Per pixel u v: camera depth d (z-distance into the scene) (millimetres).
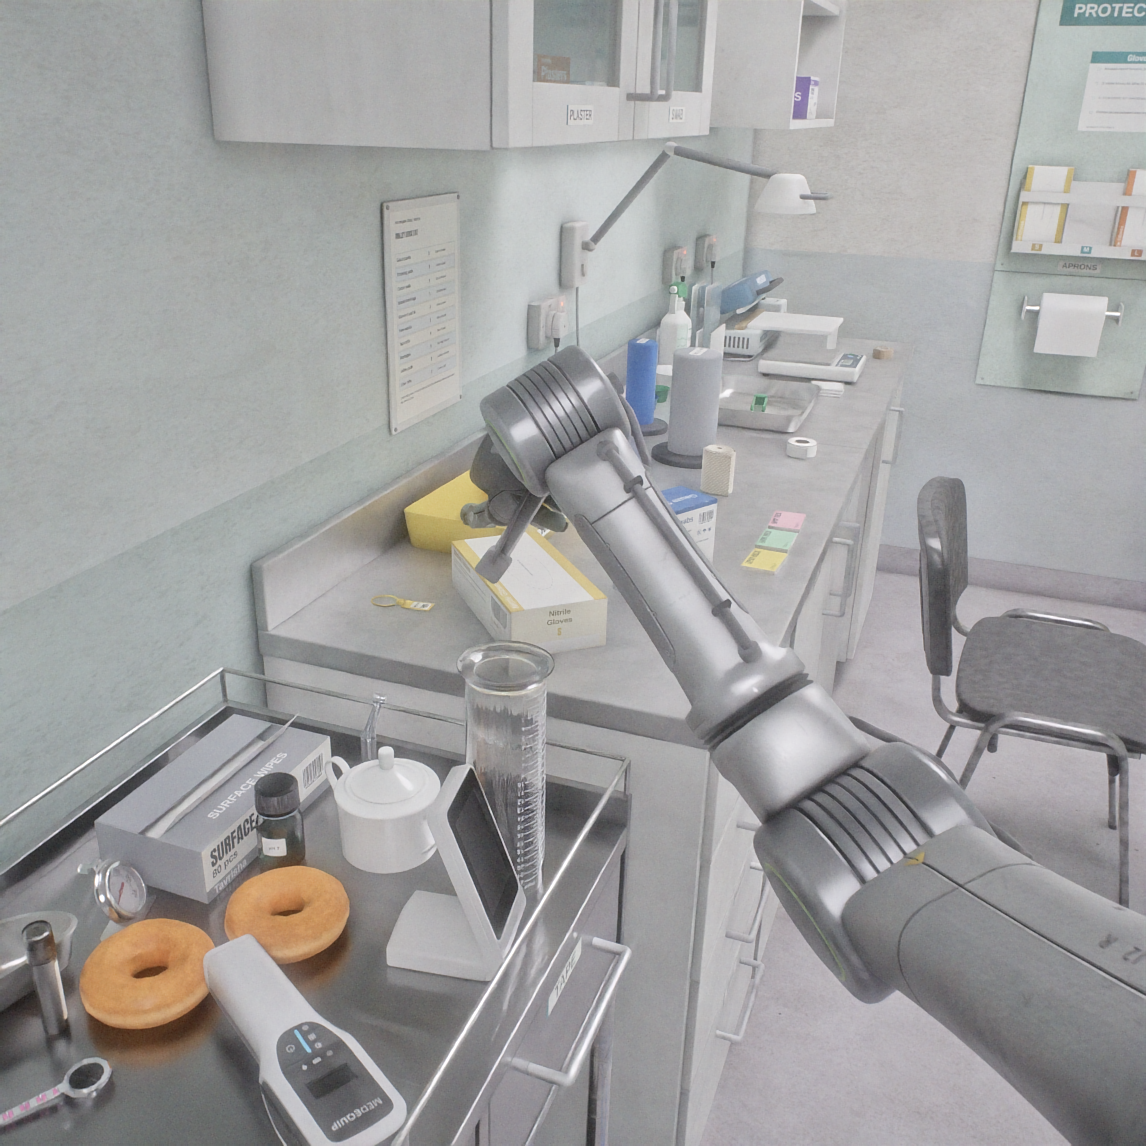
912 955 459
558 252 2146
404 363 1623
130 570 1156
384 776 1018
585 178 2219
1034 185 3283
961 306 3553
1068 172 3239
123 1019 825
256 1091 792
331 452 1488
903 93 3396
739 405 2463
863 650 3376
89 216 1027
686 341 2655
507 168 1866
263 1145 752
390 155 1508
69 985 883
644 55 1389
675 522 655
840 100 3466
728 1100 1837
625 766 1056
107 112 1027
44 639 1058
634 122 1395
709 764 1241
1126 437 3516
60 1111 773
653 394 2242
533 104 1096
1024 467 3659
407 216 1563
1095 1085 332
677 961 1338
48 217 983
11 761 1044
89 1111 774
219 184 1190
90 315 1048
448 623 1415
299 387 1392
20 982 854
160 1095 788
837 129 3499
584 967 1027
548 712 1269
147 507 1165
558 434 669
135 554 1159
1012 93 3293
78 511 1073
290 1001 792
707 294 2726
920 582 2223
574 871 1027
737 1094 1849
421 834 1018
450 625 1410
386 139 1097
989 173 3389
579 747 1085
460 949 899
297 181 1320
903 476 3813
